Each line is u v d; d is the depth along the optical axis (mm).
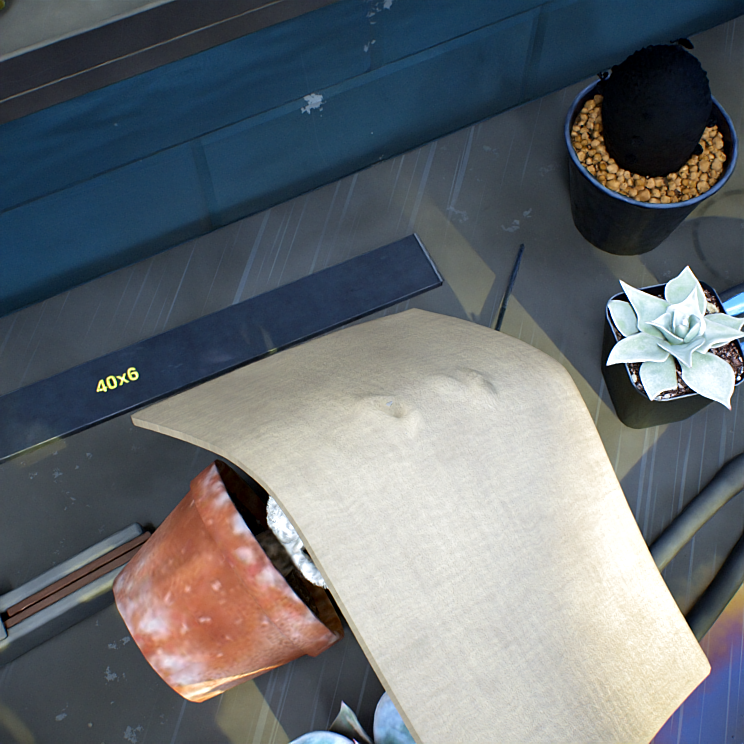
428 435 454
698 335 533
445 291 634
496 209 663
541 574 456
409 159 680
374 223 657
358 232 653
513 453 482
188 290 633
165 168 631
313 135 672
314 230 654
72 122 560
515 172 676
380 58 639
